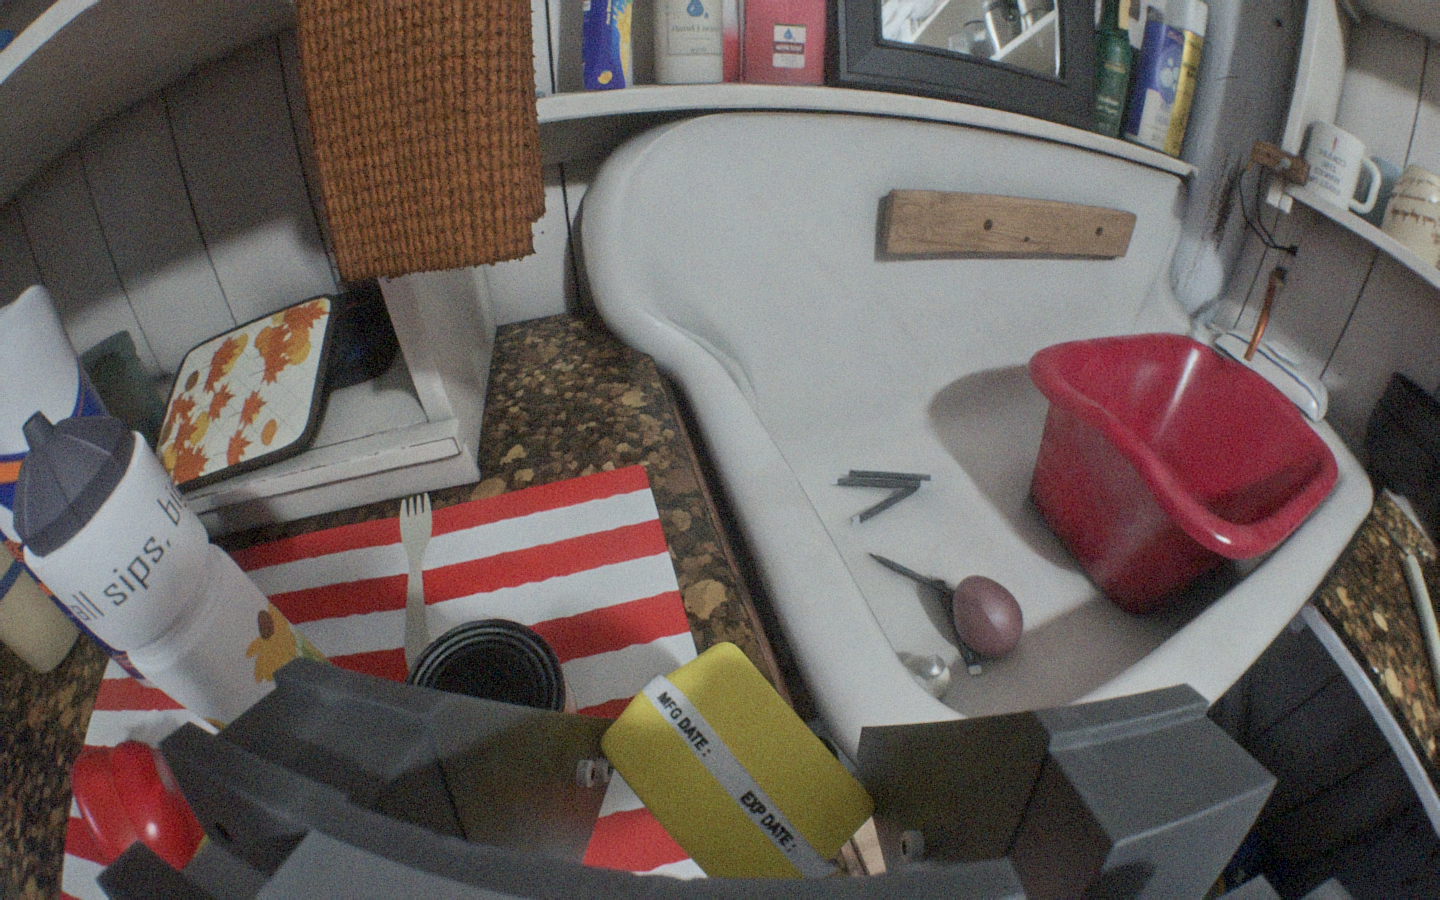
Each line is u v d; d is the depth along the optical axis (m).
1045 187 0.533
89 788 0.093
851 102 0.404
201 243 0.356
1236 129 0.468
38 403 0.112
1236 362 0.505
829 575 0.302
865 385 0.623
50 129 0.125
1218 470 0.530
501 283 0.541
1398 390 0.309
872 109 0.412
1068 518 0.490
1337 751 0.428
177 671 0.108
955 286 0.579
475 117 0.148
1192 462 0.569
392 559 0.309
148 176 0.281
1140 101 0.495
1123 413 0.587
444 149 0.150
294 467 0.295
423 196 0.157
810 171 0.456
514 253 0.180
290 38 0.282
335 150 0.140
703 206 0.444
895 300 0.567
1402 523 0.312
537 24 0.380
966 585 0.412
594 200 0.424
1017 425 0.676
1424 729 0.155
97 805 0.091
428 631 0.271
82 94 0.122
